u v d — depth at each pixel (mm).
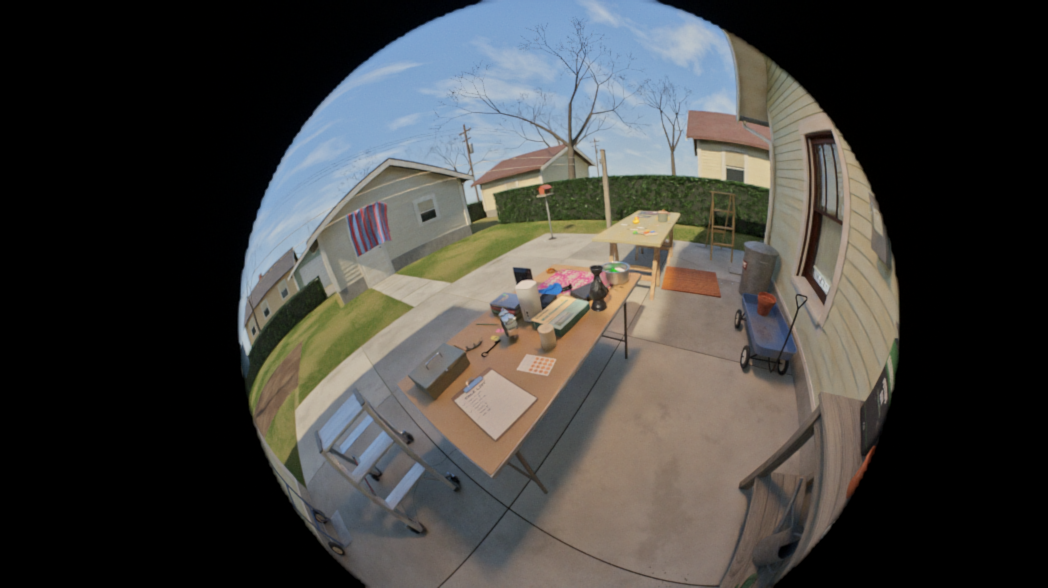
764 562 309
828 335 925
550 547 854
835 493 165
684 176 4872
